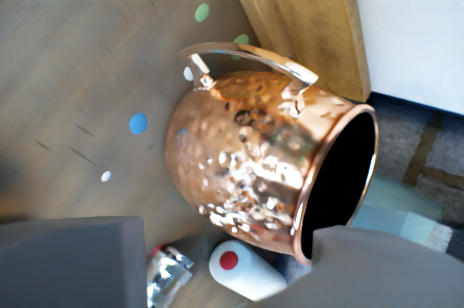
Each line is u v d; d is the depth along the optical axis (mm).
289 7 204
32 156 139
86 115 153
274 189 141
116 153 172
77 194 162
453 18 159
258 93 156
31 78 129
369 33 203
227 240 276
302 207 134
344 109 149
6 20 115
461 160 343
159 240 217
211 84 174
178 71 185
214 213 165
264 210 145
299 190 136
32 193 144
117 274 81
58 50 133
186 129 168
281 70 130
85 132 155
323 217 203
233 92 163
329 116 144
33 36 124
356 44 200
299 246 144
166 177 204
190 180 167
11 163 133
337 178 209
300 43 228
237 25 206
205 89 175
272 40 217
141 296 102
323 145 133
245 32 214
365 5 186
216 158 153
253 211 148
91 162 163
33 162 140
